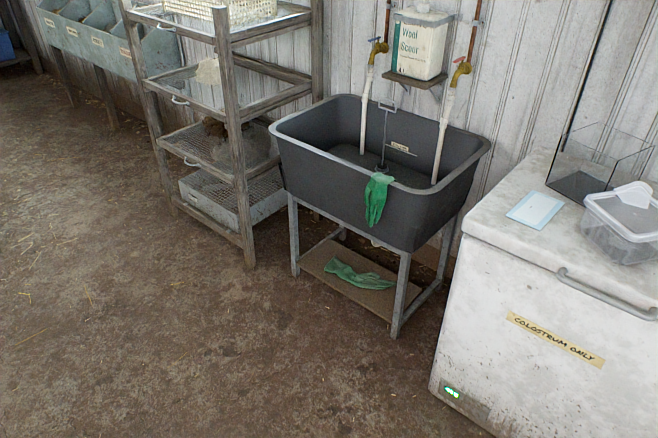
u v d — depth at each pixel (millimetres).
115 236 2564
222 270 2353
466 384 1607
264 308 2152
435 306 2167
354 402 1775
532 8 1526
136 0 3023
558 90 1588
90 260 2407
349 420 1717
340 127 2194
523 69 1632
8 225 2637
